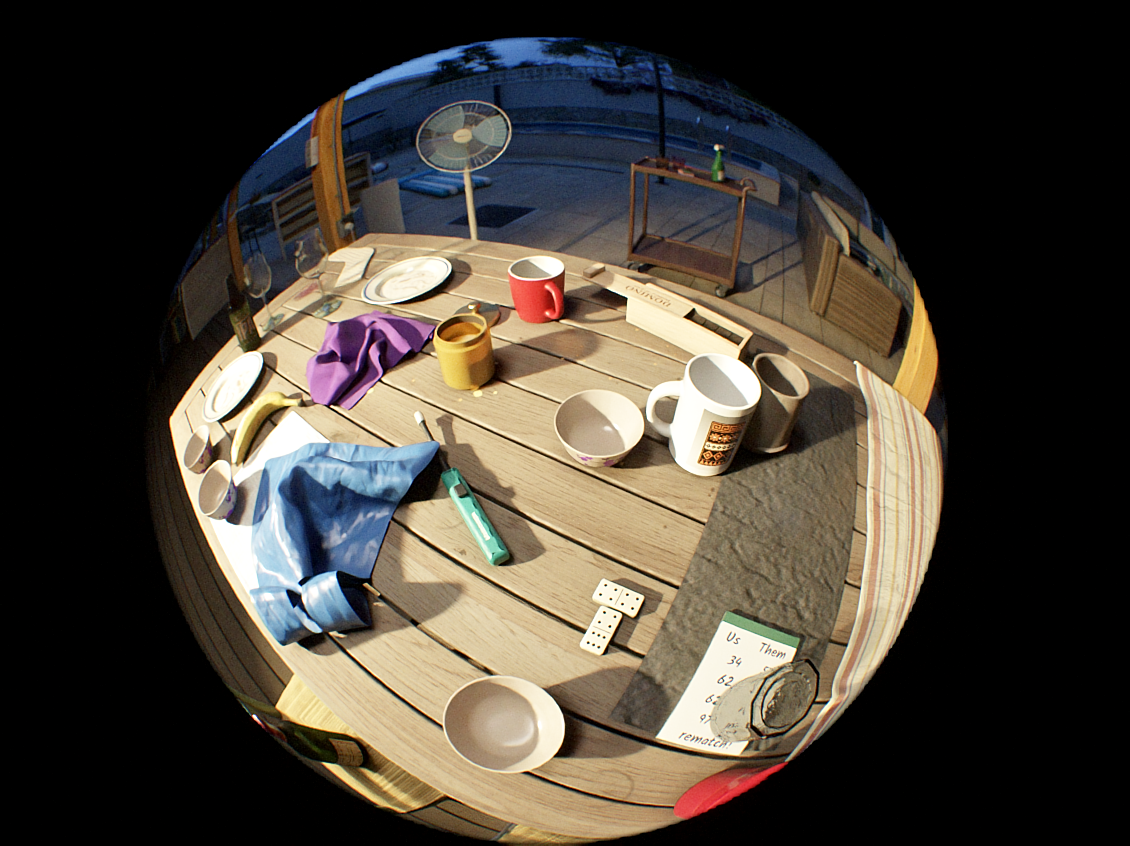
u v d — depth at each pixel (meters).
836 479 0.440
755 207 3.711
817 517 0.408
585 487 0.462
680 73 6.701
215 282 2.561
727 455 0.426
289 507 0.368
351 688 0.308
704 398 0.378
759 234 2.975
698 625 0.348
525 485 0.467
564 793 0.239
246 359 0.663
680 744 0.263
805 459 0.465
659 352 0.611
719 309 0.692
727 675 0.302
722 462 0.434
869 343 1.839
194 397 0.642
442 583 0.394
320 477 0.404
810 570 0.366
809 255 2.199
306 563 0.348
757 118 4.741
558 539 0.423
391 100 9.867
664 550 0.407
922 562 0.302
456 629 0.362
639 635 0.351
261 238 4.737
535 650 0.347
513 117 8.204
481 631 0.361
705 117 5.819
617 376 0.580
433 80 8.192
